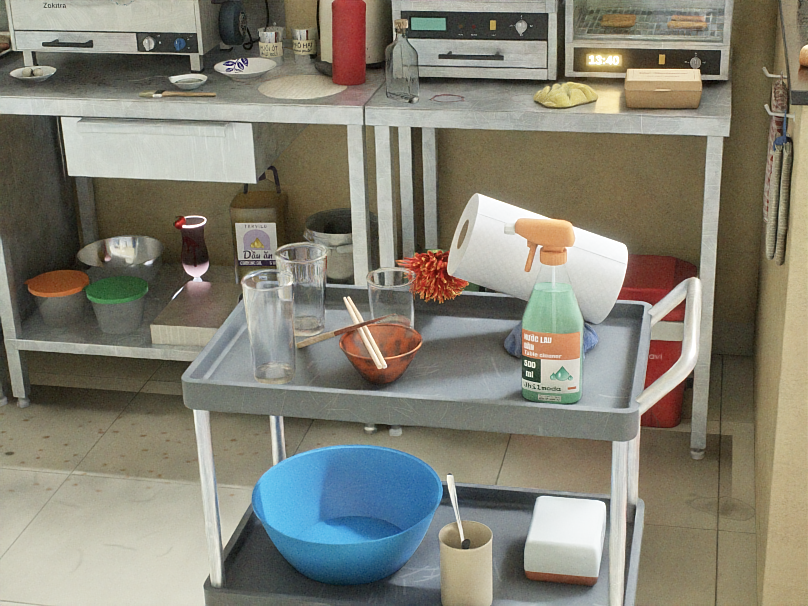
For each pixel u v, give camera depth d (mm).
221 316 3619
